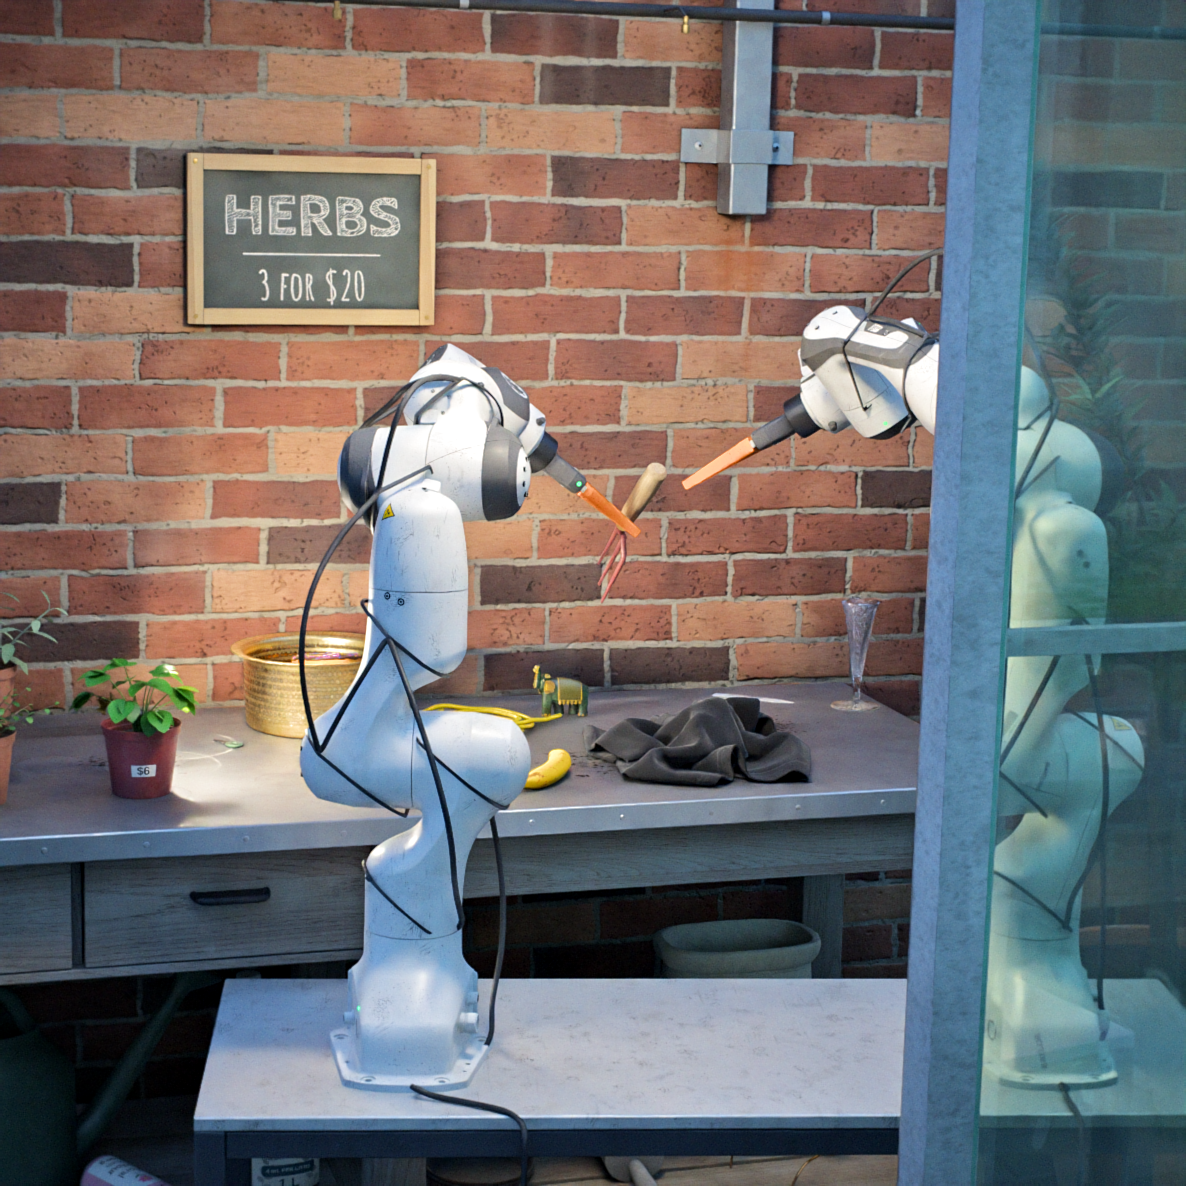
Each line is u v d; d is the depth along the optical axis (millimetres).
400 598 2664
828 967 3851
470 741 2688
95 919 2972
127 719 3003
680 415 3745
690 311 3721
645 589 3778
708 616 3817
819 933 3836
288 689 3385
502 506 2743
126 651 3558
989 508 1969
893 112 3761
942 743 2001
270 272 3514
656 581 3781
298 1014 2875
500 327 3638
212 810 3024
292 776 3198
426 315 3582
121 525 3524
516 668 3739
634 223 3670
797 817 3178
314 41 3484
